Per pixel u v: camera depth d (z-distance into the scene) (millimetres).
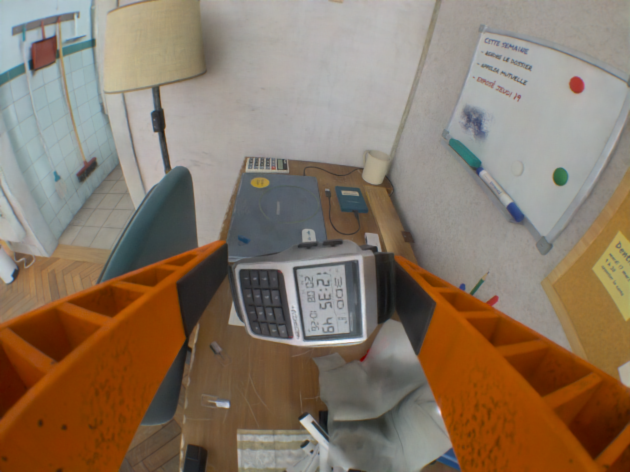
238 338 398
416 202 692
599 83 135
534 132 277
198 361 355
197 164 843
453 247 517
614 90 115
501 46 300
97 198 1592
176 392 356
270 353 389
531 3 192
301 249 78
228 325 411
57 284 1026
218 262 91
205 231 1086
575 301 206
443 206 561
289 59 615
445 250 546
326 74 655
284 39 569
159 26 314
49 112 914
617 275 145
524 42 243
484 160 405
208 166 855
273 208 613
